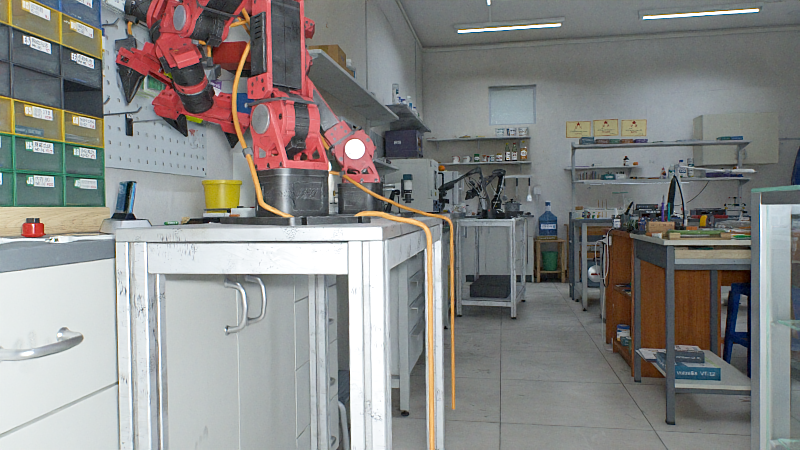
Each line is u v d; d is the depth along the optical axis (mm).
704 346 2861
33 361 666
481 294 4666
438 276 1319
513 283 4468
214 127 2007
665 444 2091
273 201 756
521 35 6881
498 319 4479
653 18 6056
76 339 676
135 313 676
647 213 3138
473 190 5043
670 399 2275
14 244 691
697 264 2251
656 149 6881
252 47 796
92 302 763
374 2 4579
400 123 5143
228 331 1127
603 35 6923
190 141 1808
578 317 4519
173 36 1006
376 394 625
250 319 1218
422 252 2633
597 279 4906
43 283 682
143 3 1115
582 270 4787
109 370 795
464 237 6174
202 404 1039
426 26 6496
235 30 2173
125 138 1495
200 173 1866
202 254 655
